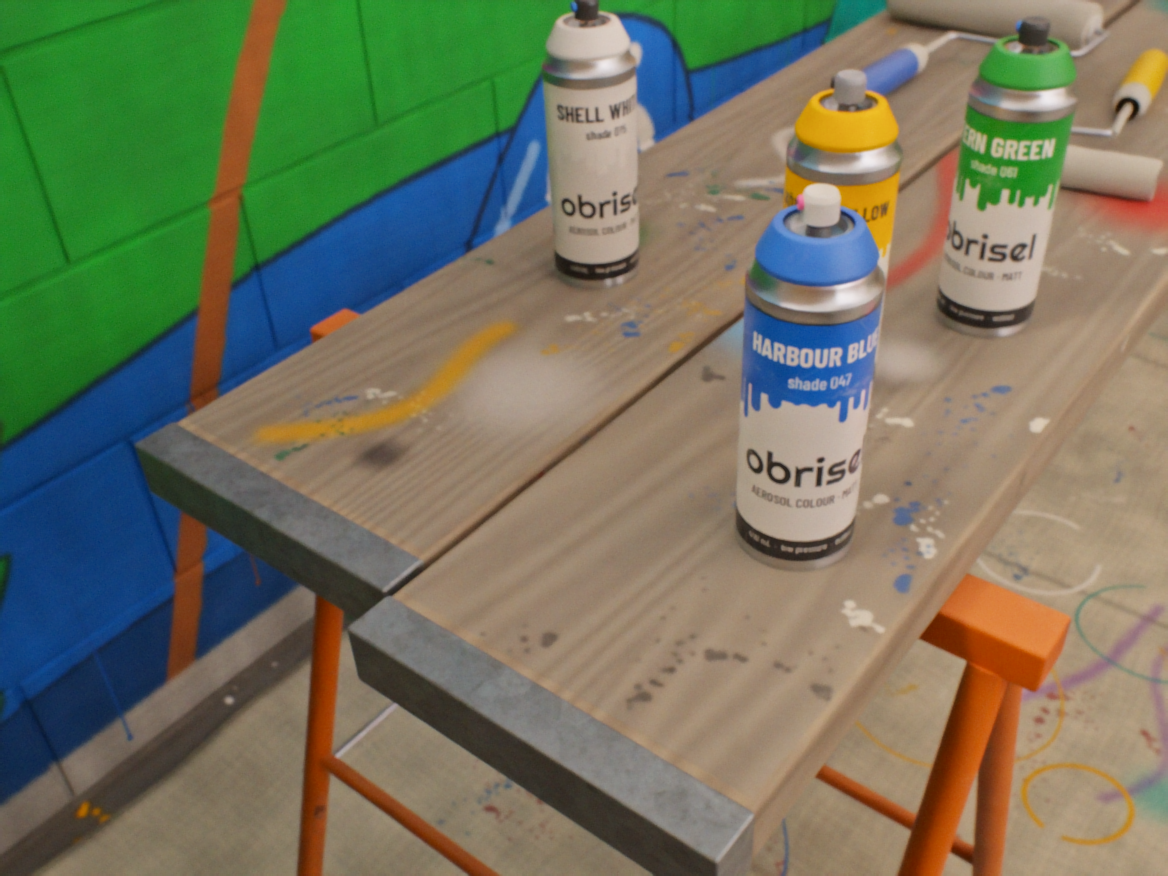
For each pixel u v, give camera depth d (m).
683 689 0.567
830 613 0.604
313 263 1.343
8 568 1.166
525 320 0.853
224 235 1.232
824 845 1.250
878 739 1.359
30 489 1.159
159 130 1.130
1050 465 1.747
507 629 0.605
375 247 1.413
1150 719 1.364
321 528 0.675
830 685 0.565
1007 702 0.715
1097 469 1.735
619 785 0.524
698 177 1.038
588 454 0.721
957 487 0.680
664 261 0.916
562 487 0.696
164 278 1.192
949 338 0.808
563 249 0.877
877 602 0.608
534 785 0.562
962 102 1.147
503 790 1.326
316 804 1.101
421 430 0.749
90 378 1.164
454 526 0.672
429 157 1.432
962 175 0.761
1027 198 0.743
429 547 0.659
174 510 1.308
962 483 0.683
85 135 1.072
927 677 1.430
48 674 1.249
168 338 1.221
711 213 0.979
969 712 0.664
